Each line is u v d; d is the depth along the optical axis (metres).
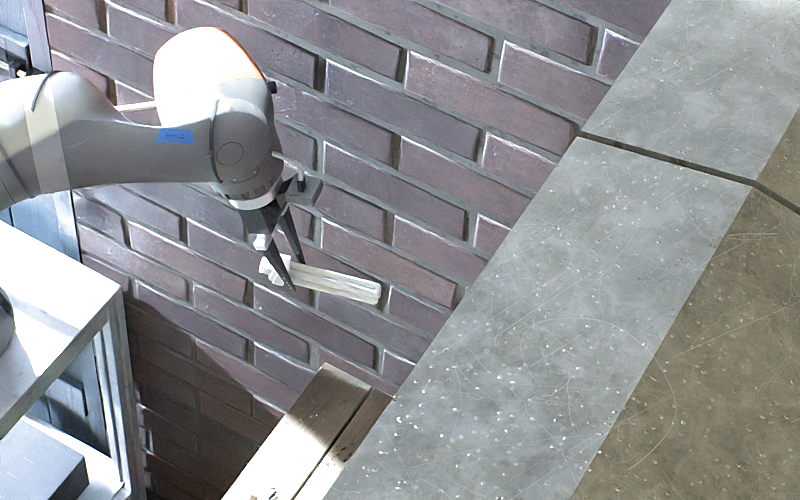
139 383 2.830
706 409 1.159
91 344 2.842
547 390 1.162
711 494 1.122
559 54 1.772
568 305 1.217
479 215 2.029
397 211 2.114
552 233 1.272
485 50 1.826
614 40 1.712
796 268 1.248
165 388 2.789
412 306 2.240
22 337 2.529
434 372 1.185
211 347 2.613
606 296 1.219
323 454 2.324
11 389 2.468
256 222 2.005
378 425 1.157
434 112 1.942
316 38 1.961
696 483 1.124
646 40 1.423
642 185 1.298
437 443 1.140
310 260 2.292
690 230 1.257
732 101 1.354
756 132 1.325
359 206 2.146
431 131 1.968
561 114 1.834
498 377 1.175
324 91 2.025
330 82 2.003
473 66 1.853
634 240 1.256
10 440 2.964
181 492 3.043
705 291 1.216
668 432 1.141
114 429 2.897
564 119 1.835
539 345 1.192
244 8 1.996
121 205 2.455
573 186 1.306
